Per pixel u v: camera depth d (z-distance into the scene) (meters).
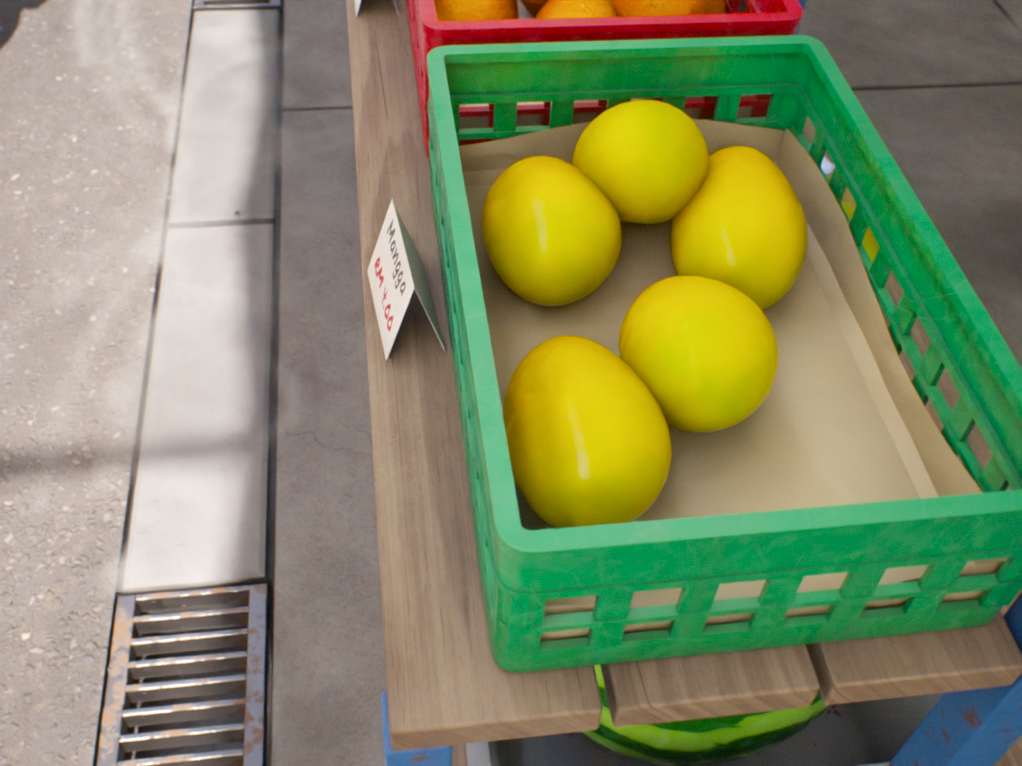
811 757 0.850
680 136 0.578
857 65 1.860
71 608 1.092
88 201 1.523
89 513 1.170
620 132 0.575
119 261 1.443
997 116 1.773
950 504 0.415
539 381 0.496
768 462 0.546
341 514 1.184
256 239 1.485
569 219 0.561
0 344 1.331
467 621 0.484
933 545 0.428
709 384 0.489
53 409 1.265
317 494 1.201
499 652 0.458
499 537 0.396
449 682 0.464
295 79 1.755
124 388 1.293
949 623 0.483
